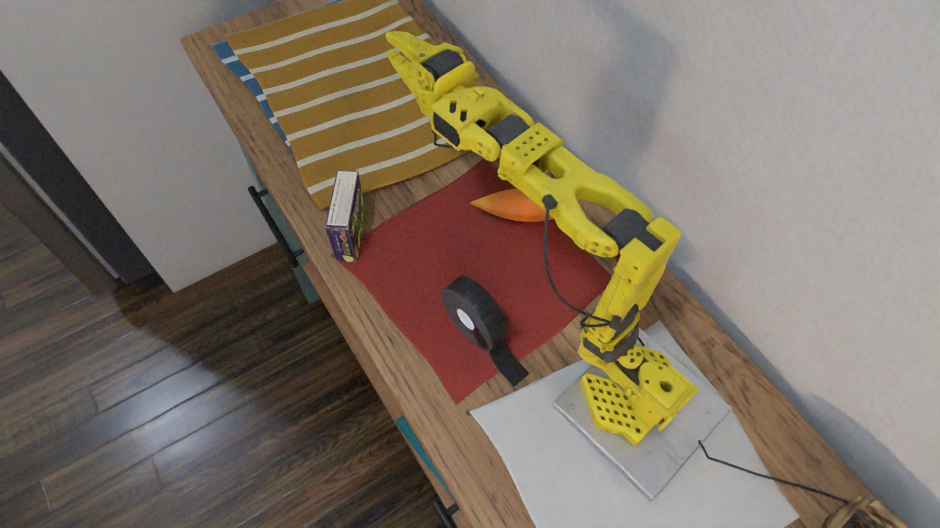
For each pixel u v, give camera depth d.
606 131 0.819
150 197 1.429
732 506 0.658
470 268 0.799
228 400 1.568
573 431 0.696
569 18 0.774
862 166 0.525
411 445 1.329
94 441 1.510
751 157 0.627
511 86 0.979
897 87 0.468
